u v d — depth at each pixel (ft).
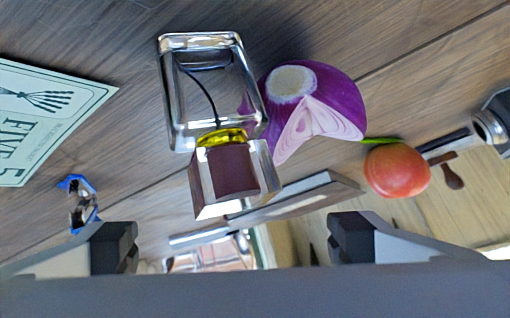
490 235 5.129
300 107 0.499
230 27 0.510
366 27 0.608
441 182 5.714
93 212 0.931
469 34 0.733
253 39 0.552
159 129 0.760
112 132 0.714
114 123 0.681
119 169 0.916
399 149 1.365
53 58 0.471
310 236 6.763
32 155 0.706
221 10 0.472
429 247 0.244
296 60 0.581
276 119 0.500
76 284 0.169
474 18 0.692
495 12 0.676
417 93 0.996
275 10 0.502
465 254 0.229
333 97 0.490
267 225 6.376
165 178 1.096
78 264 0.270
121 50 0.492
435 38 0.725
